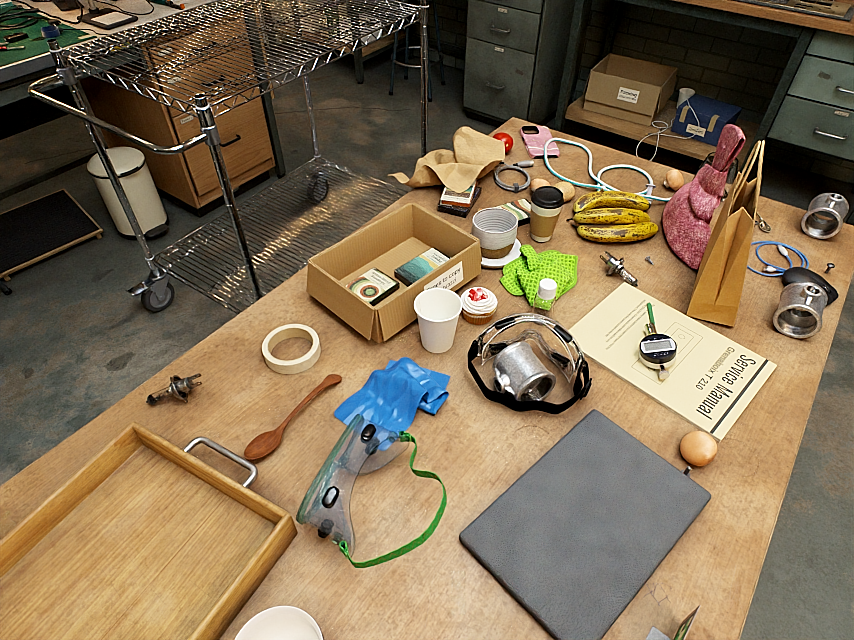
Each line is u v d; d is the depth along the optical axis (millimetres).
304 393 908
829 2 2141
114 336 2076
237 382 922
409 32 3824
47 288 2256
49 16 2007
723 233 902
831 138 2310
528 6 2686
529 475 787
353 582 703
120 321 2131
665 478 785
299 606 683
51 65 1784
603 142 3142
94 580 693
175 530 738
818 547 1547
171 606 673
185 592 684
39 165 2916
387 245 1150
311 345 981
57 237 2393
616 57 3012
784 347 988
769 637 1389
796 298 980
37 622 659
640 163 1426
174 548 722
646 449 818
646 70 2972
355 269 1114
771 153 2993
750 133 2820
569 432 838
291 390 912
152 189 2415
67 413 1835
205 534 735
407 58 3606
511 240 1114
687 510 752
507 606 685
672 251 1175
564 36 2962
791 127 2372
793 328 1010
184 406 888
